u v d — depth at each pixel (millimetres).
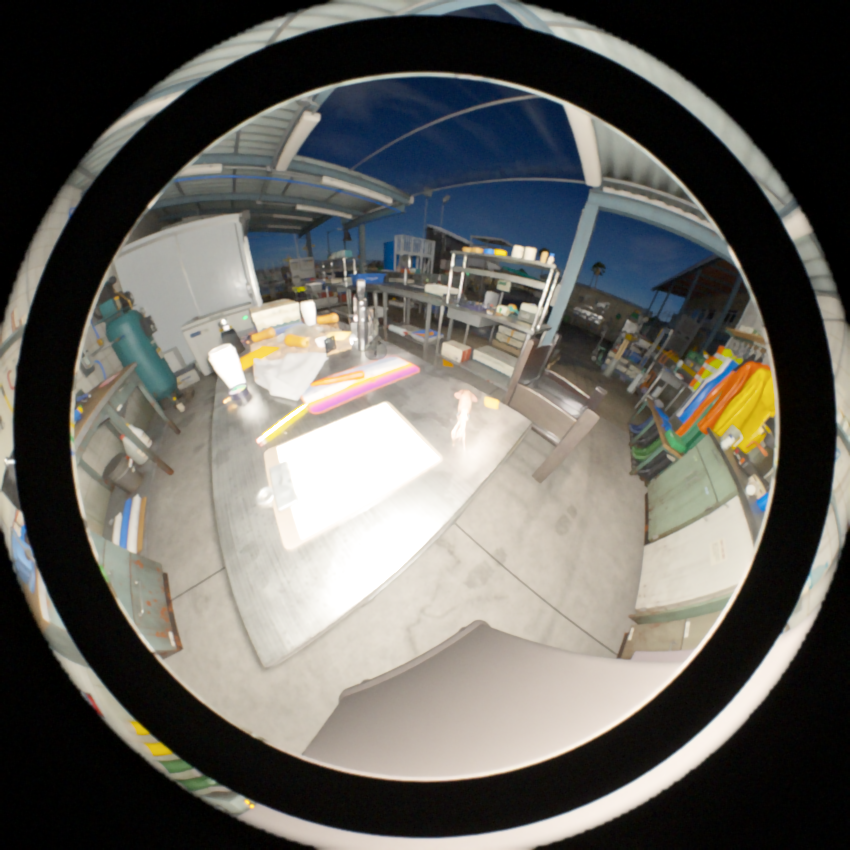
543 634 639
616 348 5089
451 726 145
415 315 4876
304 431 396
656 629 371
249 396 472
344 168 1510
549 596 782
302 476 311
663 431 1221
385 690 343
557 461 1161
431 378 605
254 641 127
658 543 767
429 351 2973
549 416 1108
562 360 3596
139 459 749
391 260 9962
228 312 1887
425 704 233
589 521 1110
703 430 894
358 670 513
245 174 1058
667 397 2233
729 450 531
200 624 432
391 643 623
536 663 224
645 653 96
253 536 225
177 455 1118
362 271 4021
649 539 866
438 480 342
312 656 519
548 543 1011
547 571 886
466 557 957
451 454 389
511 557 957
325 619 170
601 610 675
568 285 1612
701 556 408
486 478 353
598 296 7706
